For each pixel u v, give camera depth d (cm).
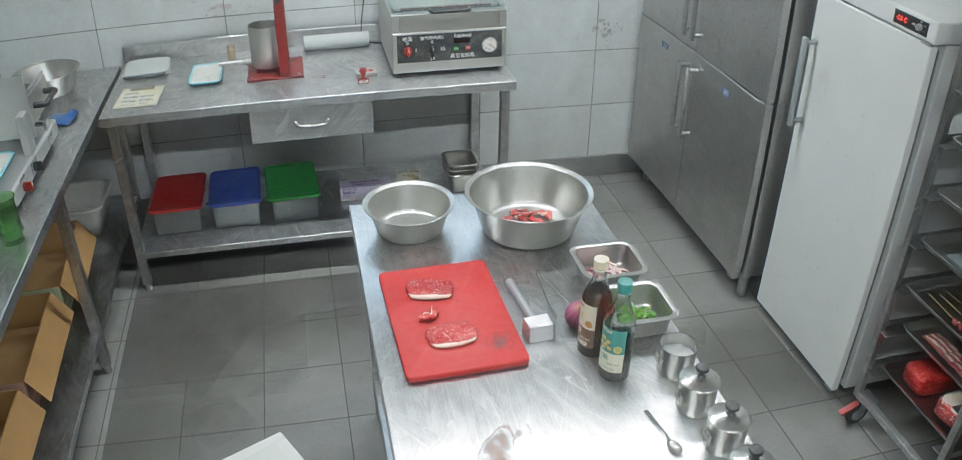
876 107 246.3
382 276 208.8
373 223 235.0
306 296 349.5
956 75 212.2
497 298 200.6
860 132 256.2
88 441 273.5
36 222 236.7
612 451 159.2
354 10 372.7
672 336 180.1
